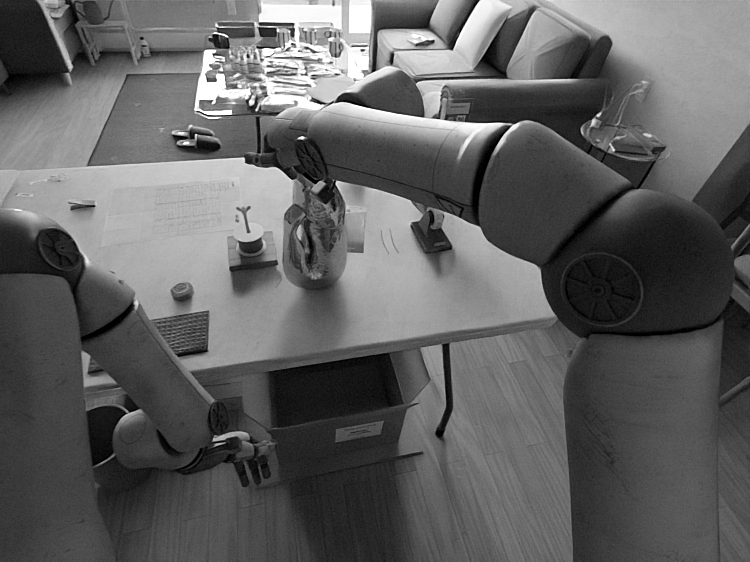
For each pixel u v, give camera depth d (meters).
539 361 1.740
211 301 0.903
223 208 1.123
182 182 1.192
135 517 1.260
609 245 0.215
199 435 0.519
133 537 1.225
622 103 2.152
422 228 1.080
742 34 1.662
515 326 0.926
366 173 0.352
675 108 1.973
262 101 2.190
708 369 0.219
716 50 1.764
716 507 0.242
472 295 0.965
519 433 1.520
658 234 0.206
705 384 0.220
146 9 3.532
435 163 0.293
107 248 0.993
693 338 0.212
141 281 0.929
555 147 0.250
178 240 1.027
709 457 0.231
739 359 1.814
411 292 0.959
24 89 3.101
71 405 0.341
